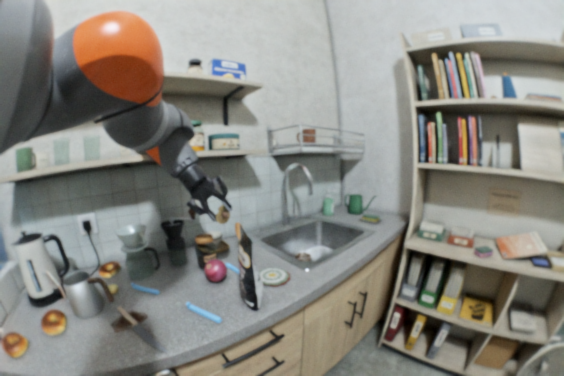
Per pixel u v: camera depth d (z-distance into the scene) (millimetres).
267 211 1163
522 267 394
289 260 752
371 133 1312
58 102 125
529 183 503
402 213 1206
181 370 361
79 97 142
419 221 1043
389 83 1121
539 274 301
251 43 975
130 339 328
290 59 1155
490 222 722
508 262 472
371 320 1076
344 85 1406
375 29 1071
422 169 975
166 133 402
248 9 920
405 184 1168
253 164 1074
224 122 950
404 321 1122
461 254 663
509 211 619
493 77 563
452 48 611
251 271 459
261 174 1111
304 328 630
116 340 311
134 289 531
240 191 1044
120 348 291
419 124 899
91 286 391
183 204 870
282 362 523
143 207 760
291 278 634
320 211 1452
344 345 890
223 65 779
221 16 837
